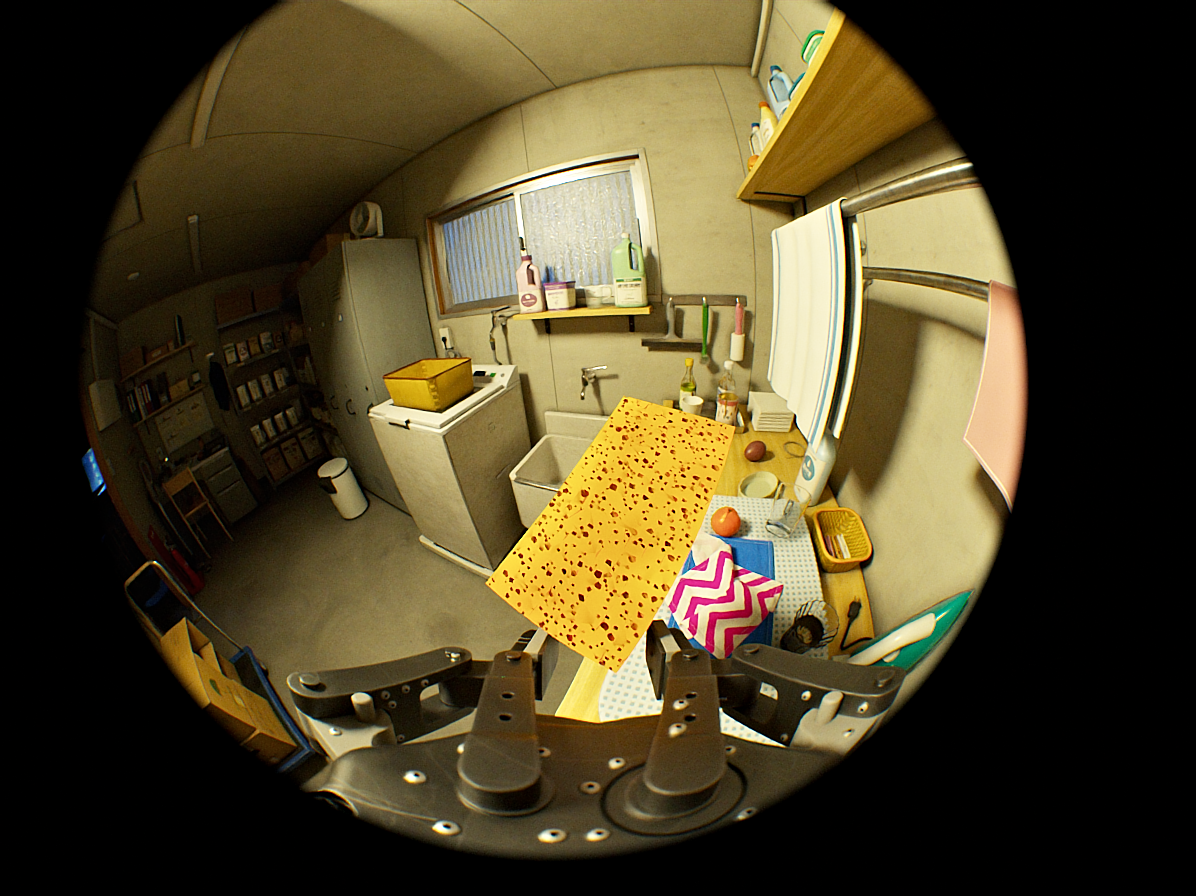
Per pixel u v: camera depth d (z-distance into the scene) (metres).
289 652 0.585
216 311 1.375
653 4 0.251
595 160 0.925
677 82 0.625
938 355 0.150
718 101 0.601
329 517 1.691
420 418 1.022
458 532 1.214
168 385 0.971
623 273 0.968
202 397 1.387
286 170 0.761
